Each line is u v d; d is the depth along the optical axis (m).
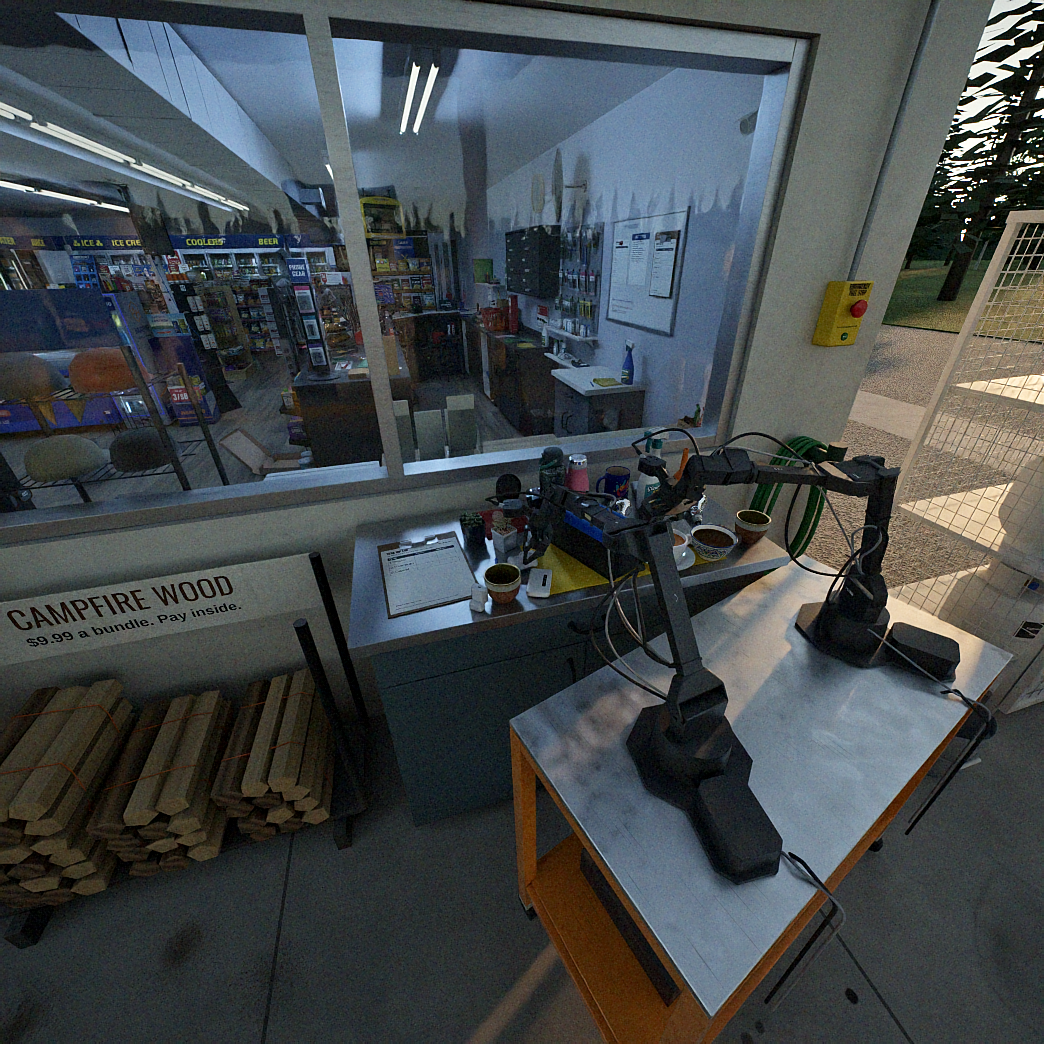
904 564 2.720
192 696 1.481
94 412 5.052
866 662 0.989
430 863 1.417
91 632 1.262
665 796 0.752
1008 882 1.348
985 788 1.583
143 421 5.208
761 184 1.343
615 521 0.867
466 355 7.258
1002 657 1.006
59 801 1.136
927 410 1.848
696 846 0.695
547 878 1.193
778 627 1.099
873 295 1.579
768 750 0.827
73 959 1.237
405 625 1.025
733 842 0.652
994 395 1.658
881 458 0.881
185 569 1.362
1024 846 1.428
